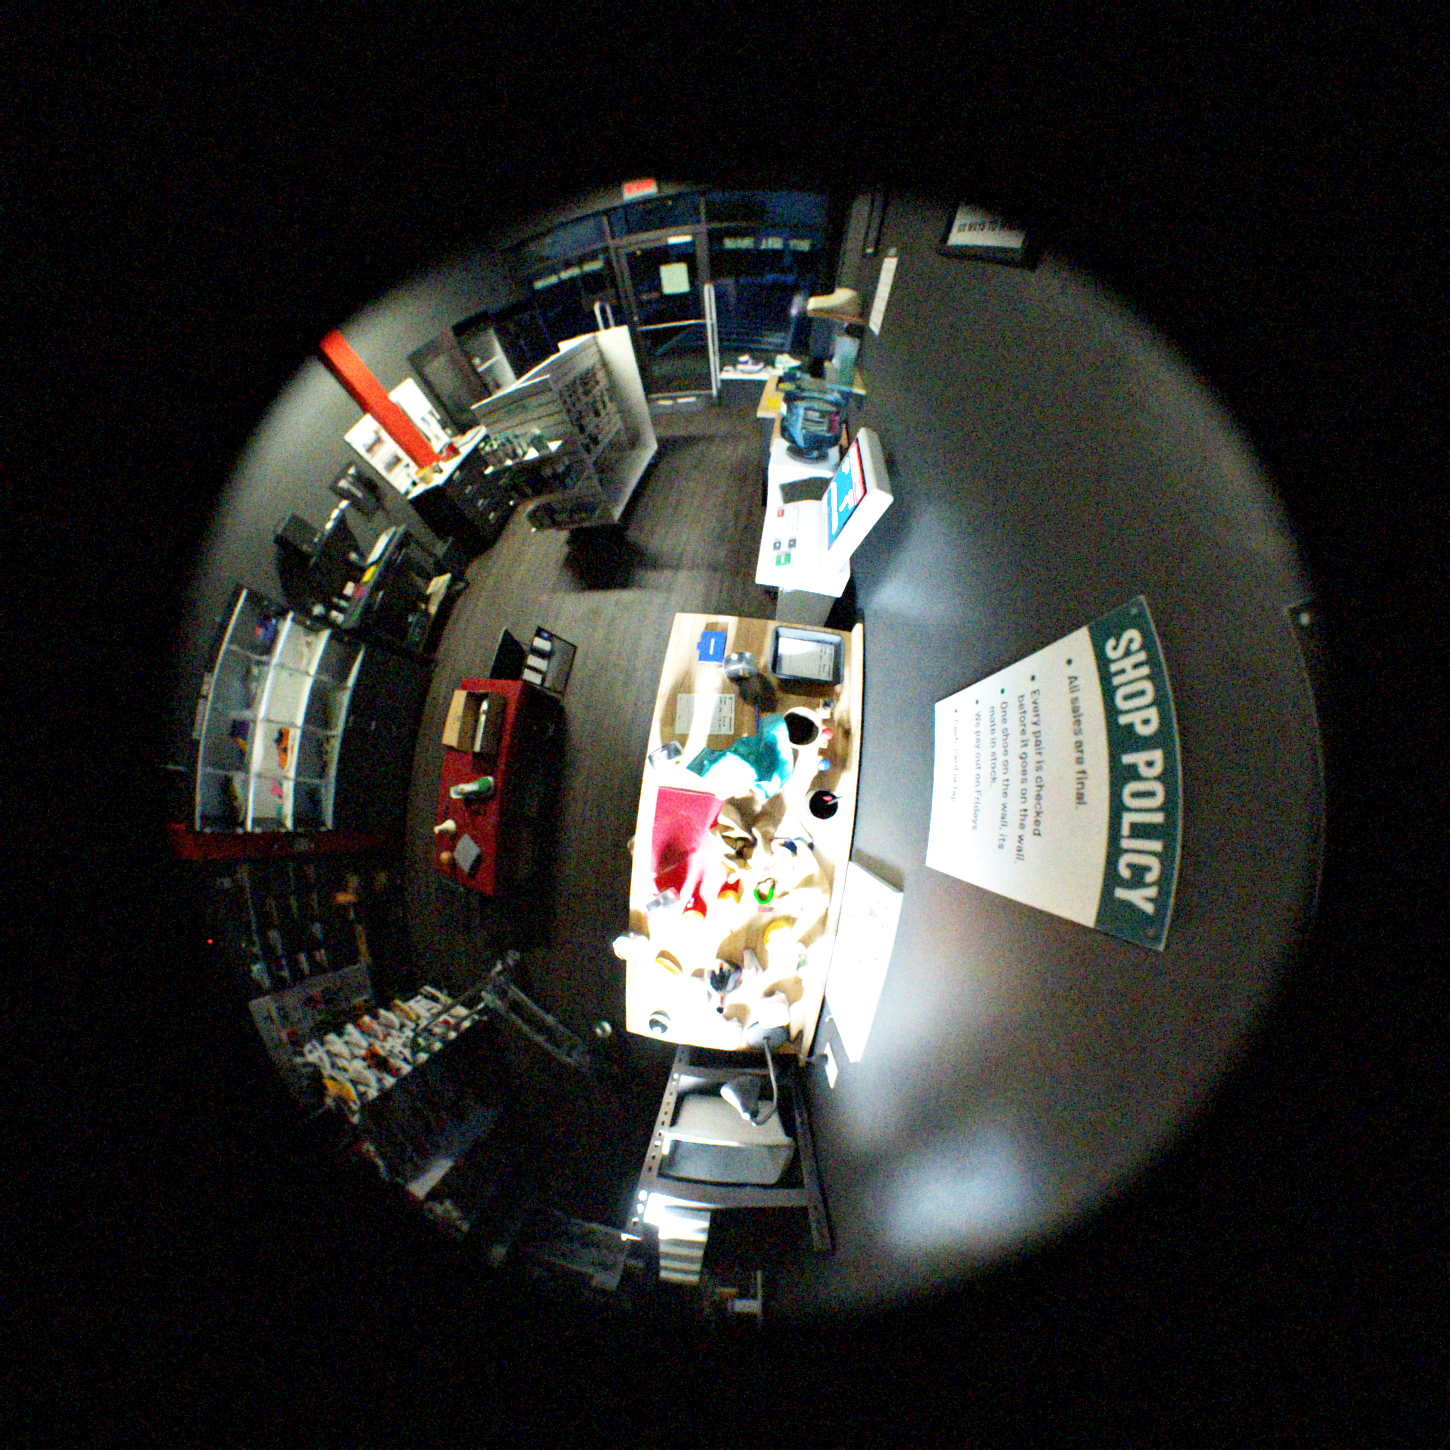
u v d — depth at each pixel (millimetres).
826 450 982
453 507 1492
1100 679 165
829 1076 505
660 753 743
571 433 1090
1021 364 124
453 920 1219
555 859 1679
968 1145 120
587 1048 1228
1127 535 110
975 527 331
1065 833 191
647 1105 1362
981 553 328
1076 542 168
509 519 2151
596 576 1987
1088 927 142
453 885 1257
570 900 1640
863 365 721
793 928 801
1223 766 58
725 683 909
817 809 813
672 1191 242
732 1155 493
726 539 2028
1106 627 152
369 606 1101
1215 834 58
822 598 1037
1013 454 213
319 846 920
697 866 827
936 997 305
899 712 617
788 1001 761
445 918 1218
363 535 971
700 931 775
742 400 2344
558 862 1676
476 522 1764
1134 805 126
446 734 1313
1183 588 75
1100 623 158
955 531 385
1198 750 77
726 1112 556
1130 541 109
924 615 516
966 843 340
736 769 751
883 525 721
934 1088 220
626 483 1992
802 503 904
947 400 304
